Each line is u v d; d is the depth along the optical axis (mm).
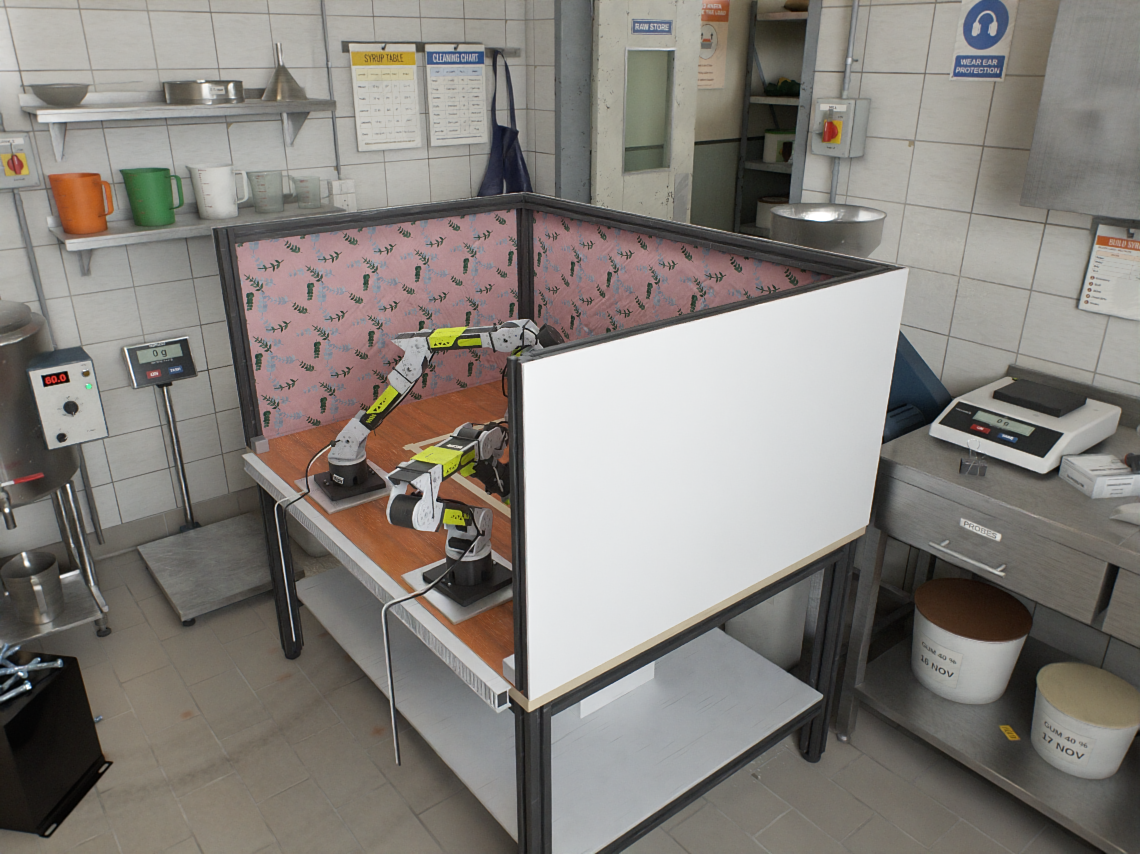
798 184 2807
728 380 1571
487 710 2186
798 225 2192
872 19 2483
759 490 1741
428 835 2126
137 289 3068
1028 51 2185
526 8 3652
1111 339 2196
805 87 2701
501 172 3748
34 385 2463
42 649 2788
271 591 3085
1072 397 2095
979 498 1876
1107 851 1874
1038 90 2188
